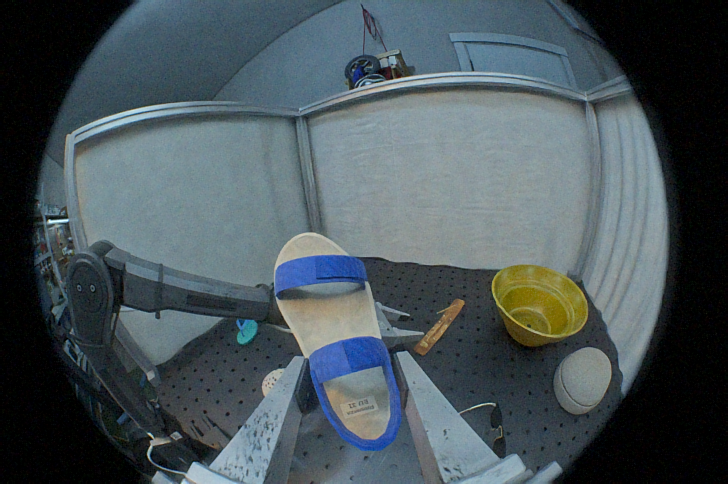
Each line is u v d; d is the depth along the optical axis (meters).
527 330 0.268
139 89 0.931
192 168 0.485
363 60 1.014
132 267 0.099
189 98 1.978
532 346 0.299
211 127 0.509
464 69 0.867
